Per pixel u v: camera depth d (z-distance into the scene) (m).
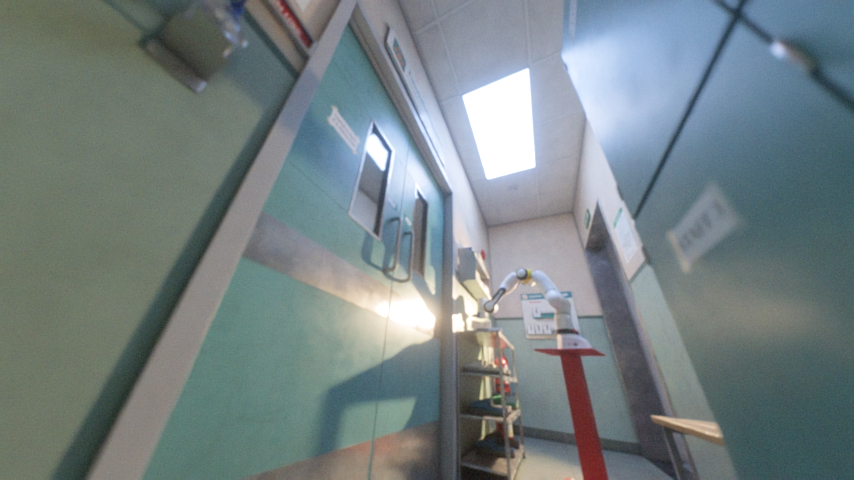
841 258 0.215
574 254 3.359
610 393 2.579
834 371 0.234
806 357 0.258
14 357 0.279
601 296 2.933
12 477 0.268
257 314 0.609
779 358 0.288
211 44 0.445
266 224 0.664
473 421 1.846
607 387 2.610
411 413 1.202
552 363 2.920
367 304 1.013
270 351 0.625
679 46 0.364
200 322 0.435
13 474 0.269
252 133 0.586
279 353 0.645
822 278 0.232
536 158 2.836
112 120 0.378
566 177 3.062
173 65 0.458
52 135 0.325
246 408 0.556
